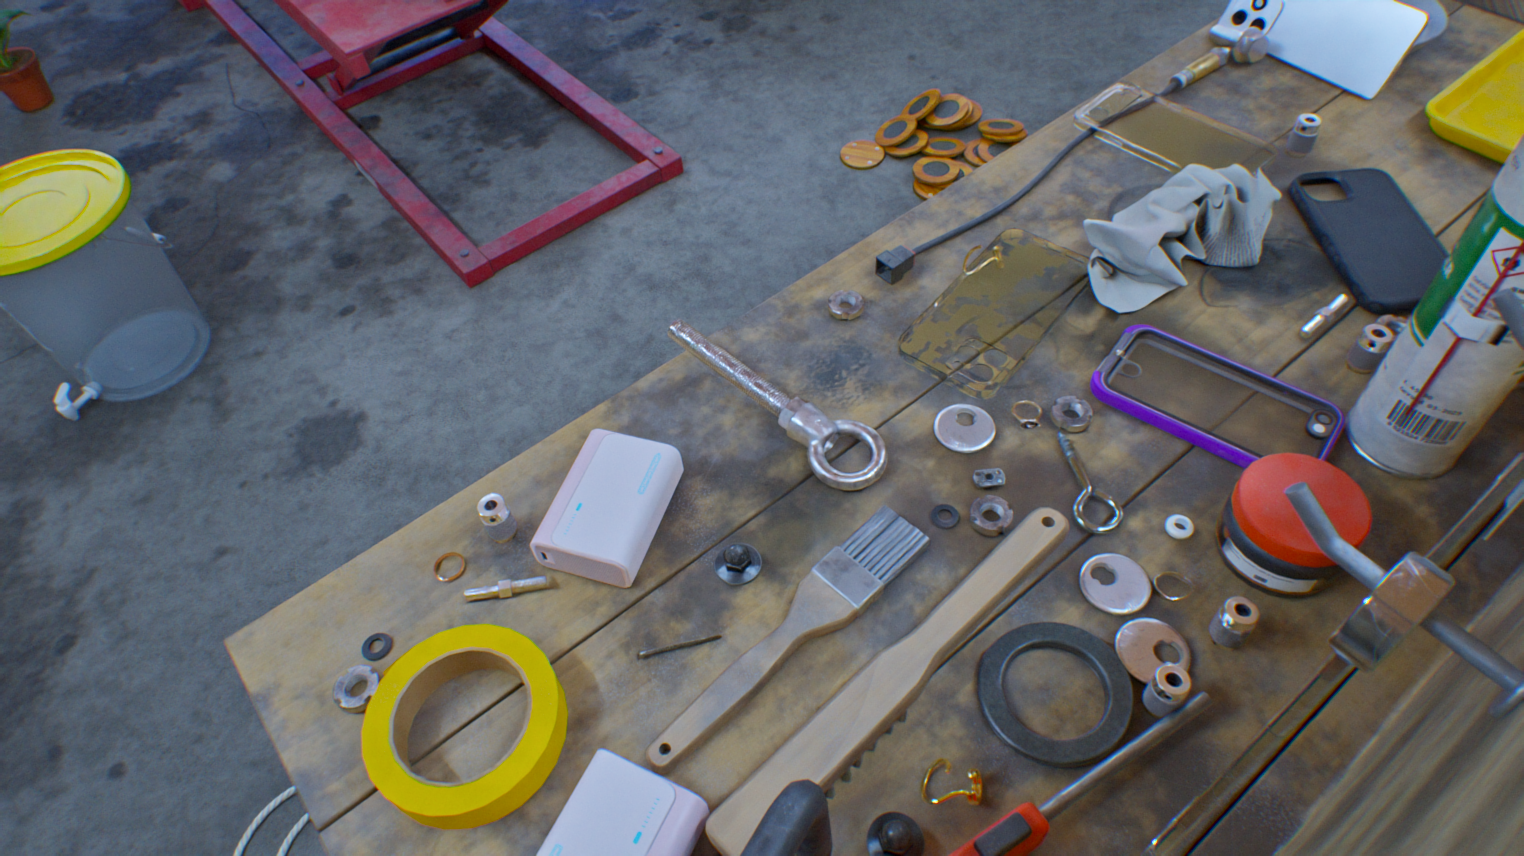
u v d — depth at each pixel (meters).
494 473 0.677
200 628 1.595
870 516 0.631
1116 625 0.571
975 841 0.473
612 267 2.074
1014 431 0.666
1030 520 0.577
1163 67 0.921
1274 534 0.543
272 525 1.715
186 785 1.431
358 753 0.557
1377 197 0.768
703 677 0.570
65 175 1.793
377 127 2.475
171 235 2.259
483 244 2.153
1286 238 0.764
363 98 2.545
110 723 1.502
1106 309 0.731
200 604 1.624
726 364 0.685
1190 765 0.519
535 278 2.070
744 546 0.611
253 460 1.812
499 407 1.848
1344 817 0.303
